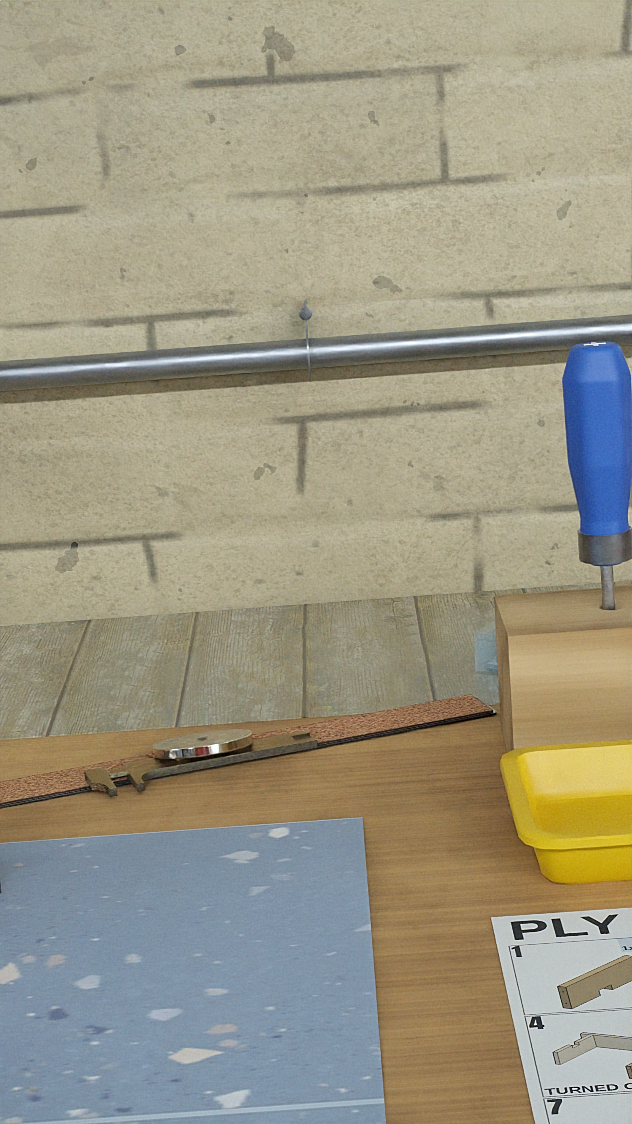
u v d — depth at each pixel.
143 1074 0.688
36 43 1.170
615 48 1.172
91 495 1.238
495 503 1.241
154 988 0.751
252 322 1.212
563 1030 0.700
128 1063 0.697
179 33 1.169
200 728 1.041
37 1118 0.665
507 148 1.186
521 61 1.174
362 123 1.182
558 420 1.228
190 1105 0.666
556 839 0.802
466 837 0.875
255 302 1.209
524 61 1.174
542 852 0.814
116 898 0.833
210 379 1.220
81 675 1.143
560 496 1.240
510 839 0.869
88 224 1.196
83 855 0.881
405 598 1.248
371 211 1.195
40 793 0.959
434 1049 0.695
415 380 1.221
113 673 1.142
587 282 1.207
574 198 1.194
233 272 1.204
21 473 1.235
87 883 0.850
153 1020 0.726
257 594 1.255
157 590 1.254
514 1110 0.653
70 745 1.030
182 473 1.235
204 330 1.213
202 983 0.752
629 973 0.738
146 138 1.184
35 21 1.166
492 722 1.016
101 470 1.234
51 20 1.166
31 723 1.067
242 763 0.985
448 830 0.884
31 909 0.829
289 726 1.033
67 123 1.181
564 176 1.191
